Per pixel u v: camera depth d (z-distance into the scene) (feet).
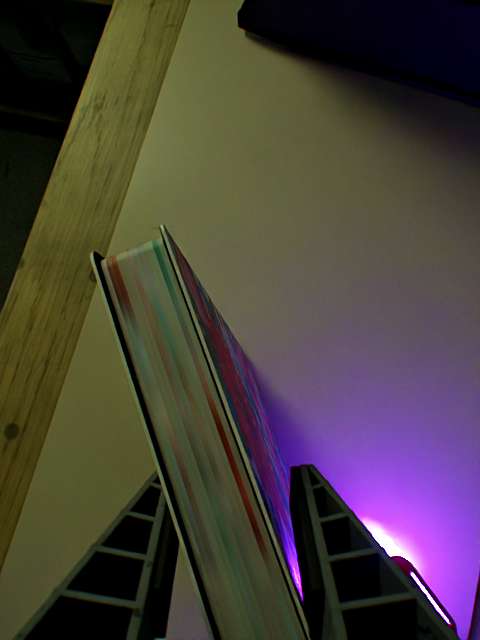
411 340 0.963
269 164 1.076
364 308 0.986
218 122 1.113
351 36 1.026
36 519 0.976
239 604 0.267
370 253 1.008
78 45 3.638
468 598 0.860
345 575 0.263
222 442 0.286
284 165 1.072
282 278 1.019
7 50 3.979
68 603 0.238
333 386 0.962
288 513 0.447
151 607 0.251
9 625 0.941
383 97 1.077
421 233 1.005
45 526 0.971
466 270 0.978
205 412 0.291
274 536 0.268
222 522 0.277
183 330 0.303
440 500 0.897
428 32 0.939
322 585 0.246
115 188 1.123
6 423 1.037
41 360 1.057
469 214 1.001
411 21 0.933
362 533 0.277
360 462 0.927
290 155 1.075
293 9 1.026
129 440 0.987
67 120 4.258
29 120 4.371
